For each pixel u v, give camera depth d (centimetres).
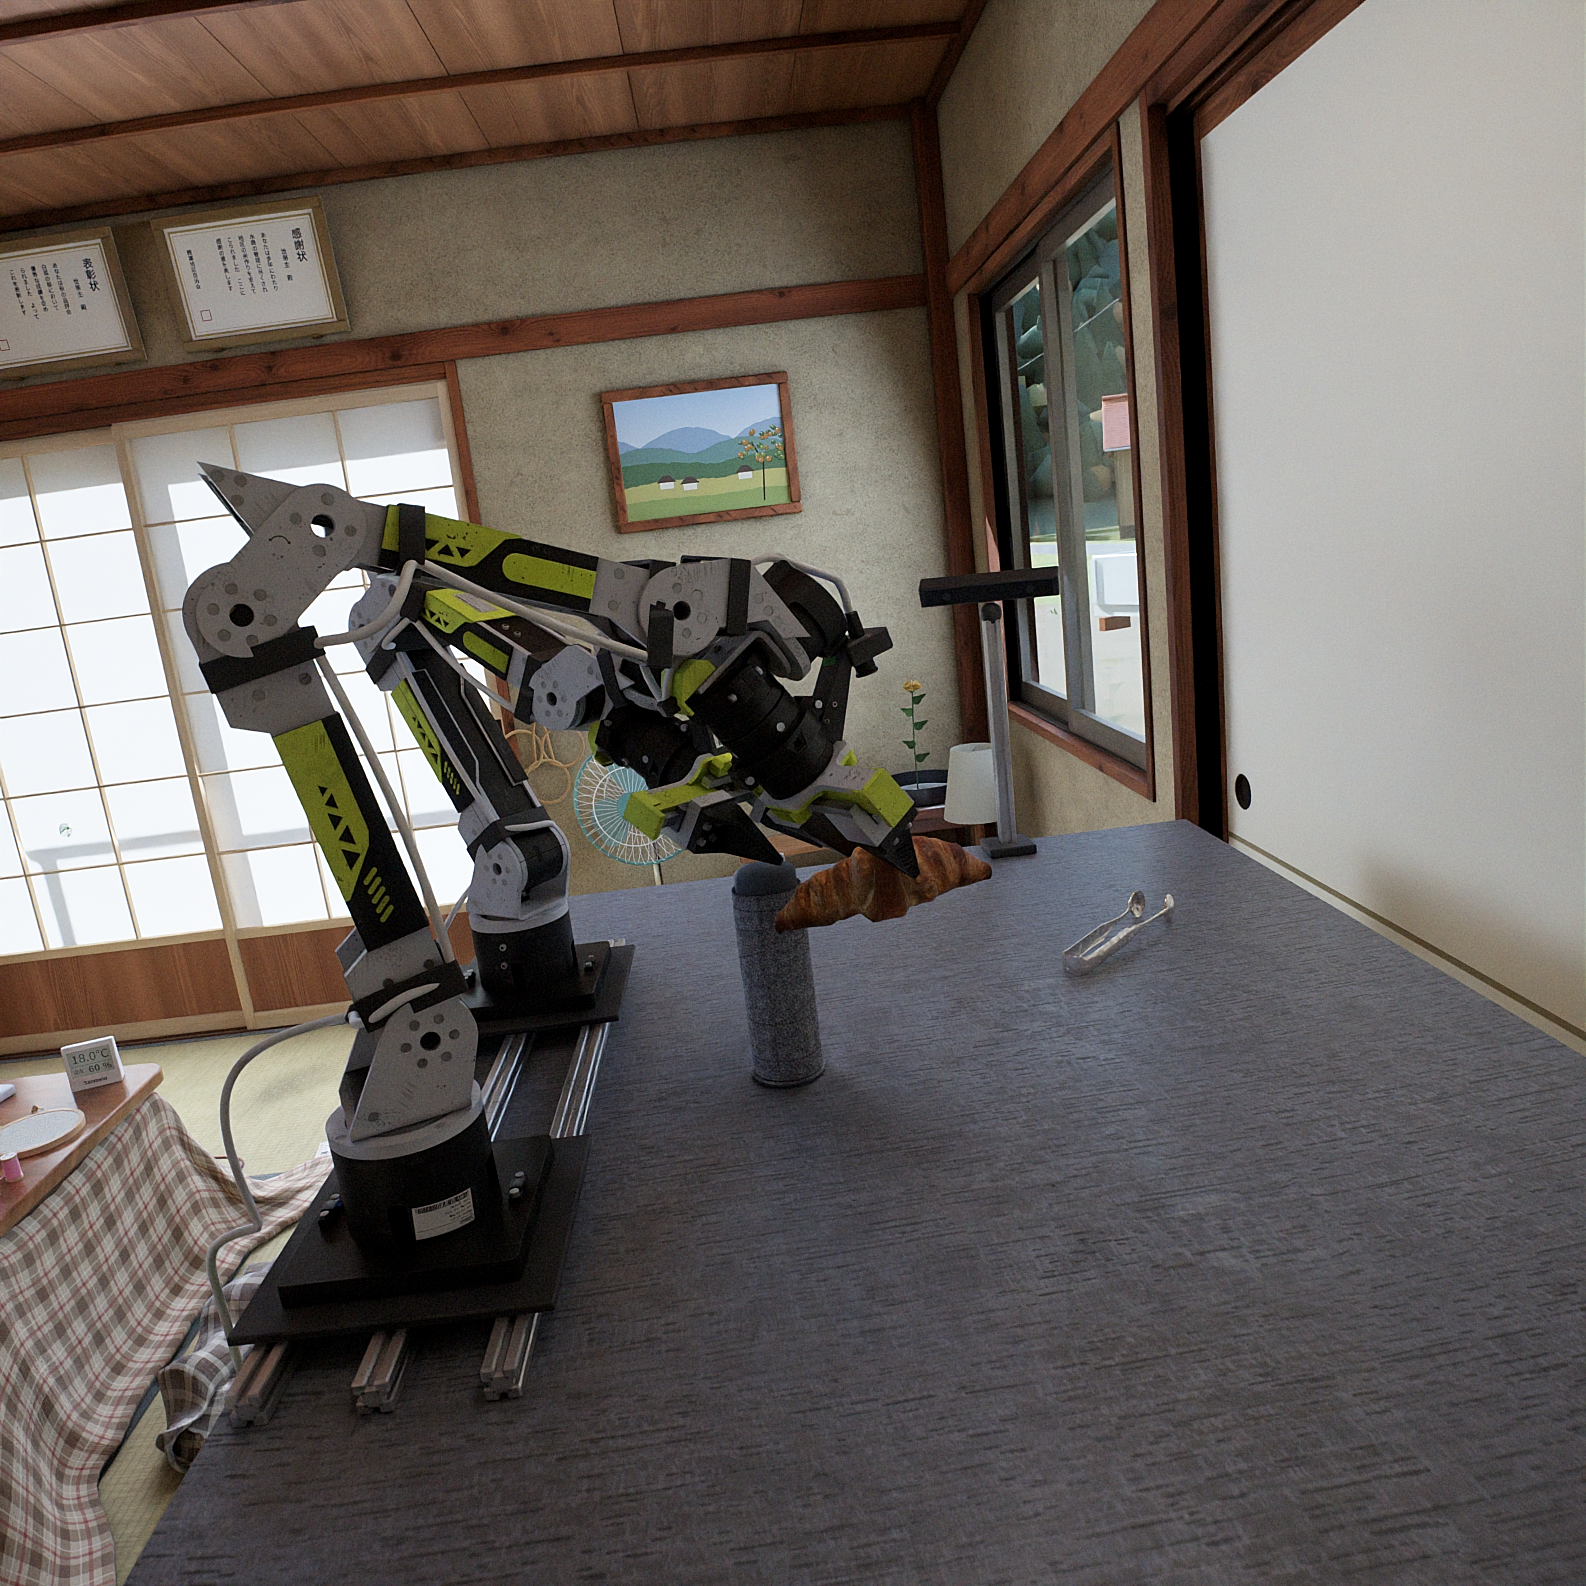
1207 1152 72.4
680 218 286.2
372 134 259.0
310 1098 279.3
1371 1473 46.7
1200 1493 47.0
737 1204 73.1
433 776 317.2
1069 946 110.0
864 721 317.0
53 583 302.2
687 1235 70.4
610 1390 57.6
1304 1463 47.8
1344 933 104.7
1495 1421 48.4
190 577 302.1
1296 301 133.9
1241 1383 52.8
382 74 228.6
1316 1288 58.6
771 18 225.6
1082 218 193.1
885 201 287.7
